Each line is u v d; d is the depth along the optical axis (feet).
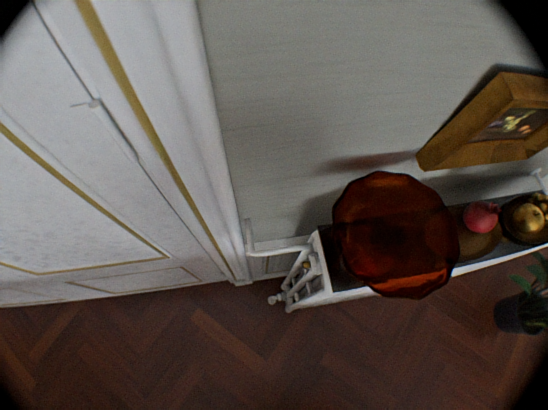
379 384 4.257
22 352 4.276
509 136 1.460
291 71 0.932
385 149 1.519
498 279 4.901
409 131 1.383
